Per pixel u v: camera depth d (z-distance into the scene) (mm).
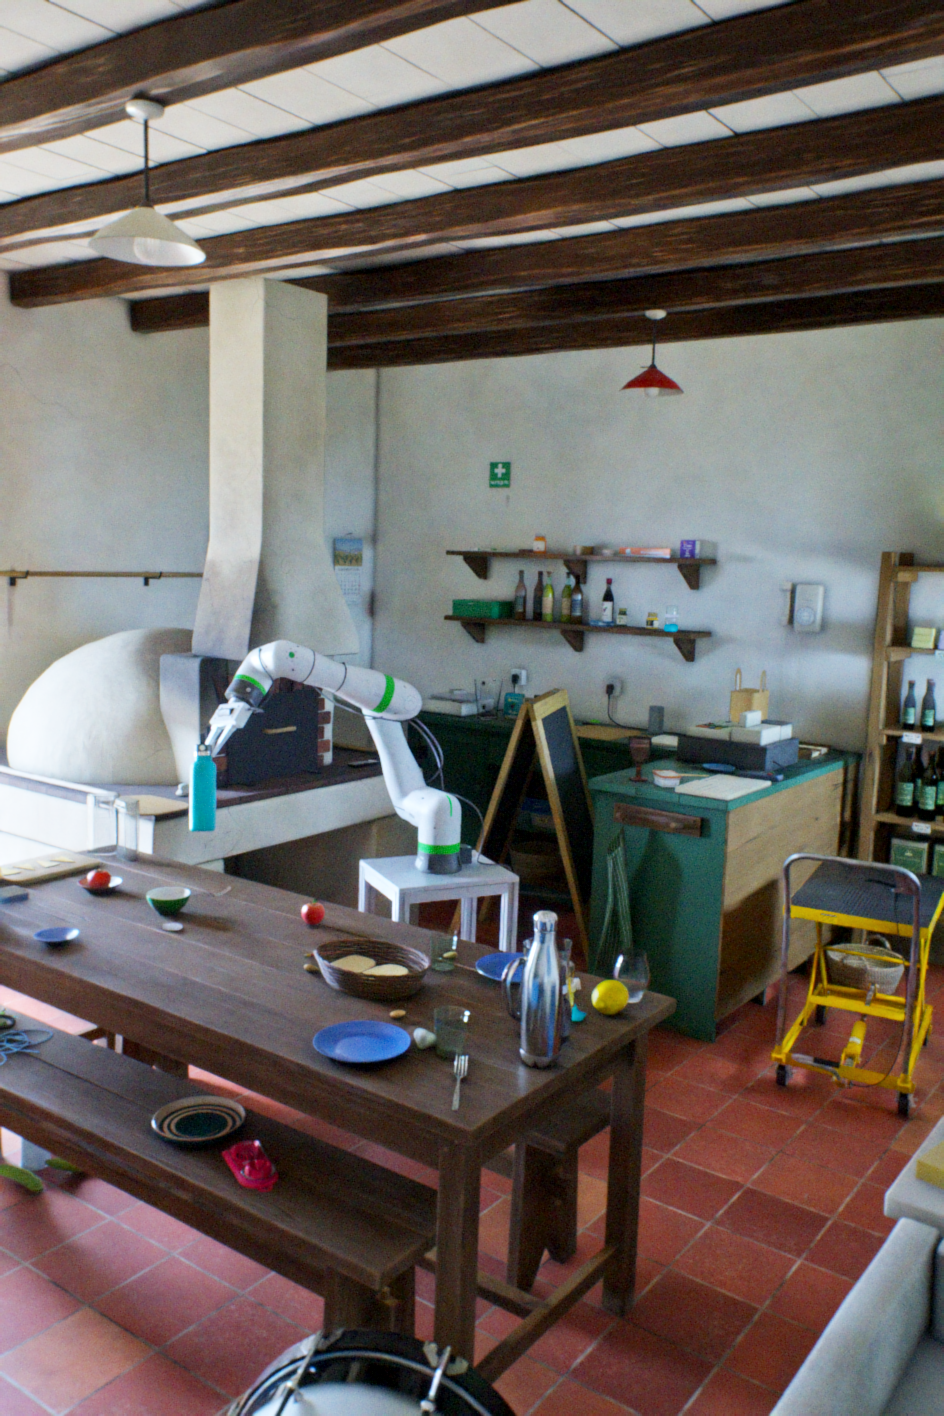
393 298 4605
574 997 2731
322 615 4638
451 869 3789
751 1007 4722
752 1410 2508
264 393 4354
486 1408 1825
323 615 4643
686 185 3186
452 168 3453
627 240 3984
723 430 5703
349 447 6823
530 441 6362
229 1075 2568
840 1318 1464
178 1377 2545
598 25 2505
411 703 3645
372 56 2697
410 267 4535
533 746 5437
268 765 4697
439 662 6866
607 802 4533
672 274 4578
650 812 4400
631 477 6018
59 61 2775
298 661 3431
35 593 5274
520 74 2766
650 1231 3140
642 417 5954
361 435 6894
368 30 2244
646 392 4698
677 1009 4430
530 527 6409
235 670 4526
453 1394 1820
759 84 2439
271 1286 2857
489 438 6520
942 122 2795
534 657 6467
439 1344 2240
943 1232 1703
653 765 4900
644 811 4414
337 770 4923
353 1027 2486
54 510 5308
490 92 2800
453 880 3717
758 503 5630
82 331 5333
